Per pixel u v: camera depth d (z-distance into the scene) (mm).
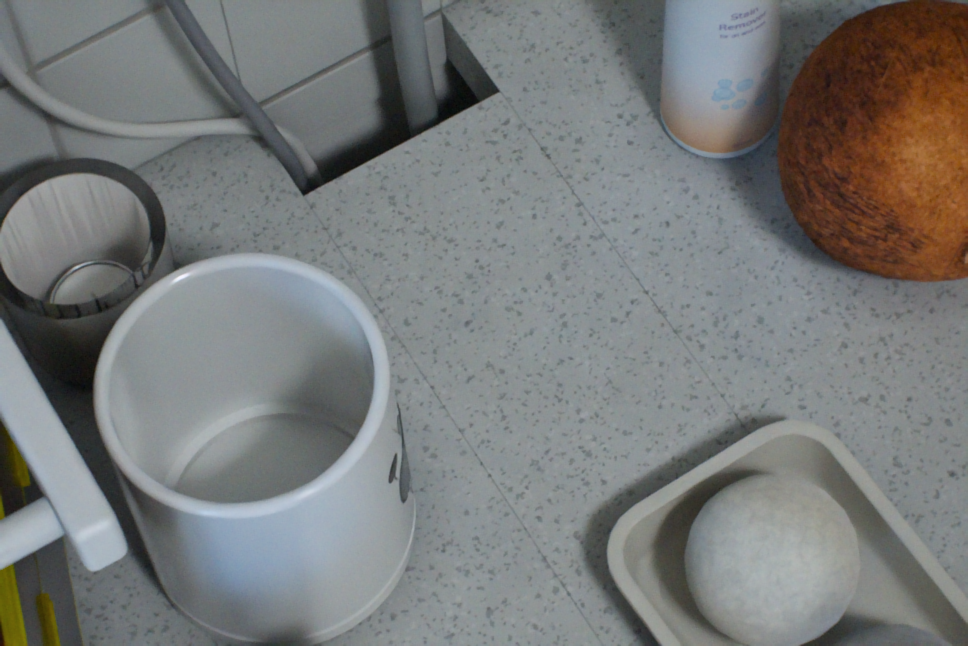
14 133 1143
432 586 1107
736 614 1039
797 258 1170
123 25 1126
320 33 1205
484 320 1165
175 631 1105
